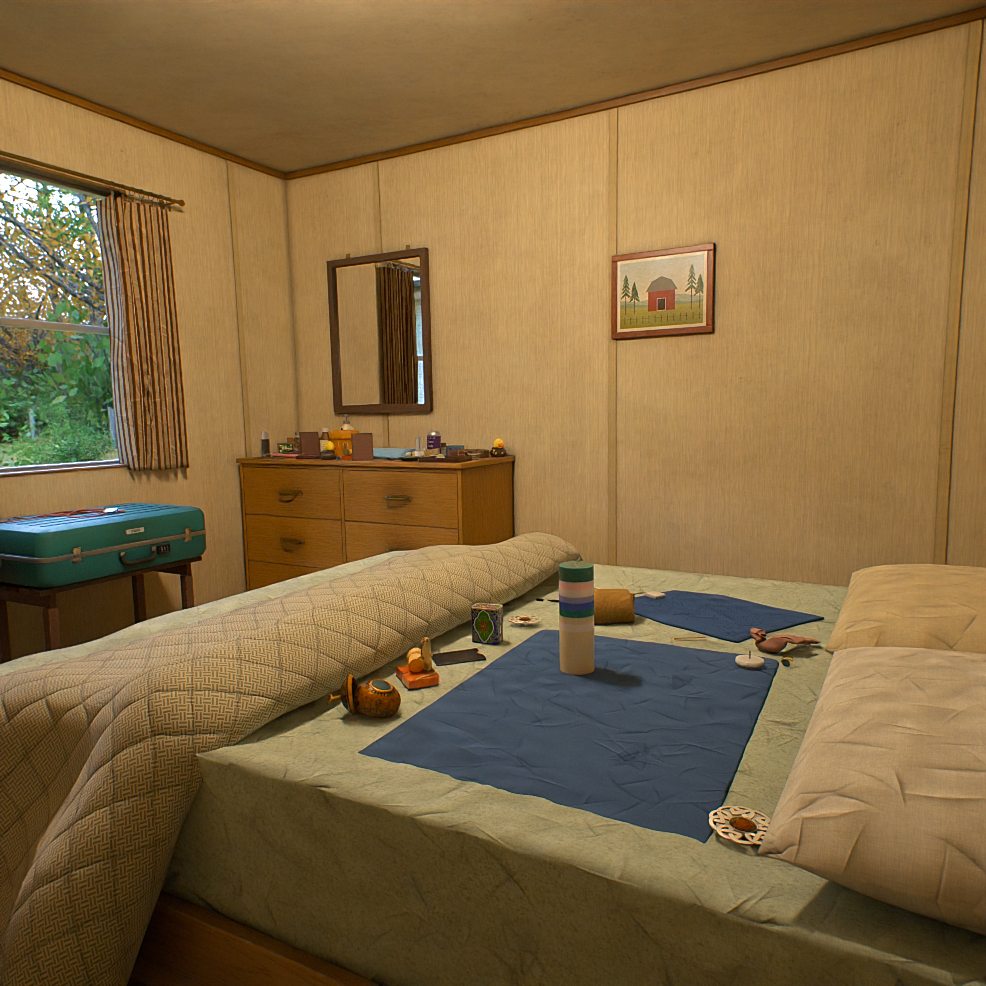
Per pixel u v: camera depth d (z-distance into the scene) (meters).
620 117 3.122
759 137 2.878
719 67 2.856
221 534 3.736
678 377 3.123
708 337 3.047
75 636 3.119
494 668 1.441
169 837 1.039
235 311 3.758
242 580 3.864
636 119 3.092
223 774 1.036
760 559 3.046
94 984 0.979
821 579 2.945
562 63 2.784
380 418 3.891
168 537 2.884
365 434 3.416
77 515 2.824
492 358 3.534
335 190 3.864
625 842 0.847
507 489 3.491
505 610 1.856
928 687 0.952
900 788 0.743
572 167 3.244
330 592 1.914
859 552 2.869
